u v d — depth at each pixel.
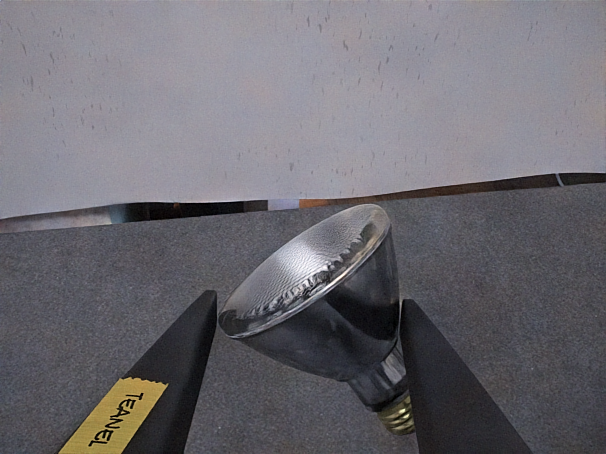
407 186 0.641
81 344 0.520
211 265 0.576
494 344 0.529
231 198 0.626
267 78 0.559
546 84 0.604
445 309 0.551
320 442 0.471
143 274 0.568
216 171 0.607
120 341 0.523
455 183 0.650
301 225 0.610
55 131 0.569
